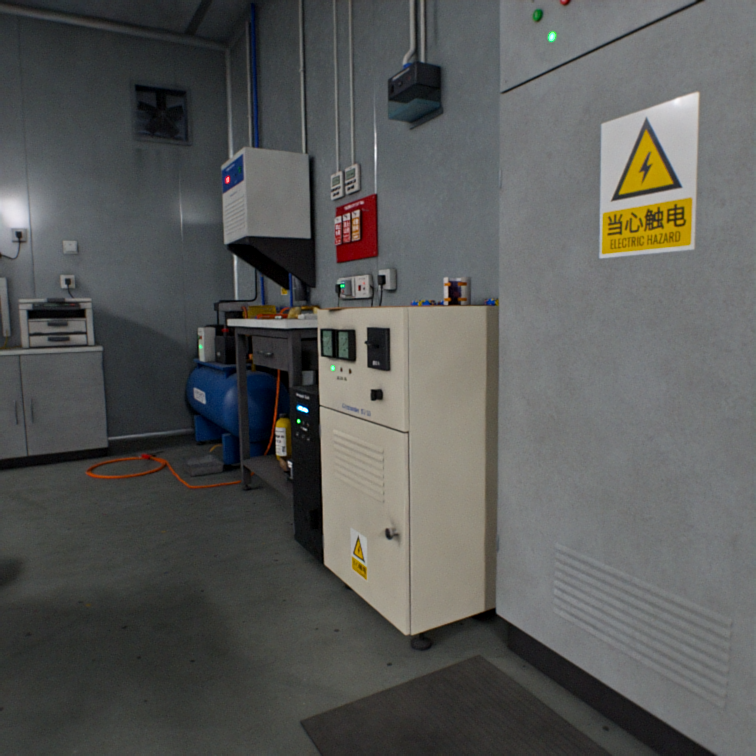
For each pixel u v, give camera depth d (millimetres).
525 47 1301
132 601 1835
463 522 1542
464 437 1518
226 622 1706
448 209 2140
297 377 2280
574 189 1213
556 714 1281
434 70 2105
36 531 2440
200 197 4309
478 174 1982
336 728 1252
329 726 1259
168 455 3733
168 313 4276
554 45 1229
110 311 4086
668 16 1011
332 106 2896
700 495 1017
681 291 1023
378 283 2501
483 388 1533
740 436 950
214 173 4341
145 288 4184
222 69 4298
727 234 945
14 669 1477
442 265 2197
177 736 1238
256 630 1660
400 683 1412
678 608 1067
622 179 1110
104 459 3651
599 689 1284
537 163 1297
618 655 1193
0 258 3739
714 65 941
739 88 910
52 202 3852
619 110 1104
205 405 3586
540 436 1349
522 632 1494
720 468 983
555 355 1292
